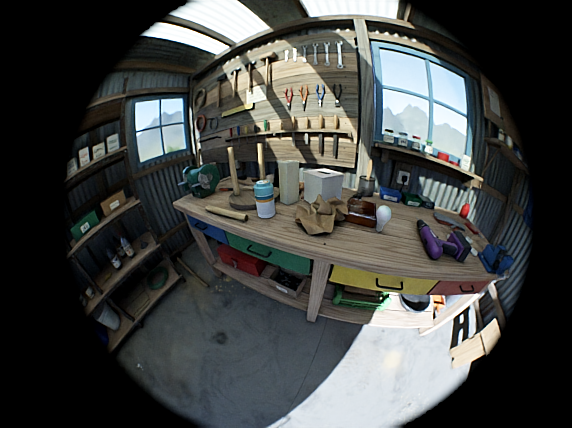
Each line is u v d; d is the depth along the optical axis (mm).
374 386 330
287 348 686
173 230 1309
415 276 320
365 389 330
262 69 704
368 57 444
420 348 456
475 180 469
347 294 867
